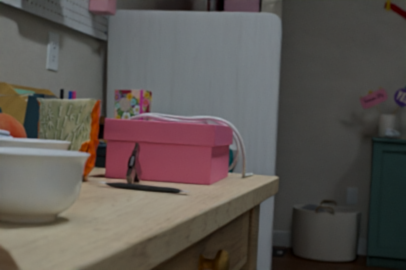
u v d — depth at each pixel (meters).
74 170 0.503
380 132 4.756
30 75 2.011
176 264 0.680
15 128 1.010
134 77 2.483
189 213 0.608
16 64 1.929
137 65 2.476
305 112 5.042
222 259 0.763
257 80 2.383
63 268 0.354
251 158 2.414
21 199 0.483
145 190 0.788
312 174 5.026
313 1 5.039
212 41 2.405
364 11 4.958
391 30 4.915
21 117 1.756
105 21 2.485
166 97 2.463
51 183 0.489
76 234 0.461
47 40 2.103
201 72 2.425
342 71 4.987
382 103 4.923
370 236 4.488
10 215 0.496
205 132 0.920
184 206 0.660
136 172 0.883
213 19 2.397
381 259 4.502
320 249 4.545
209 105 2.430
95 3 2.323
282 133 5.078
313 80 5.032
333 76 5.001
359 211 4.738
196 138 0.922
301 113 5.048
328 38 5.012
